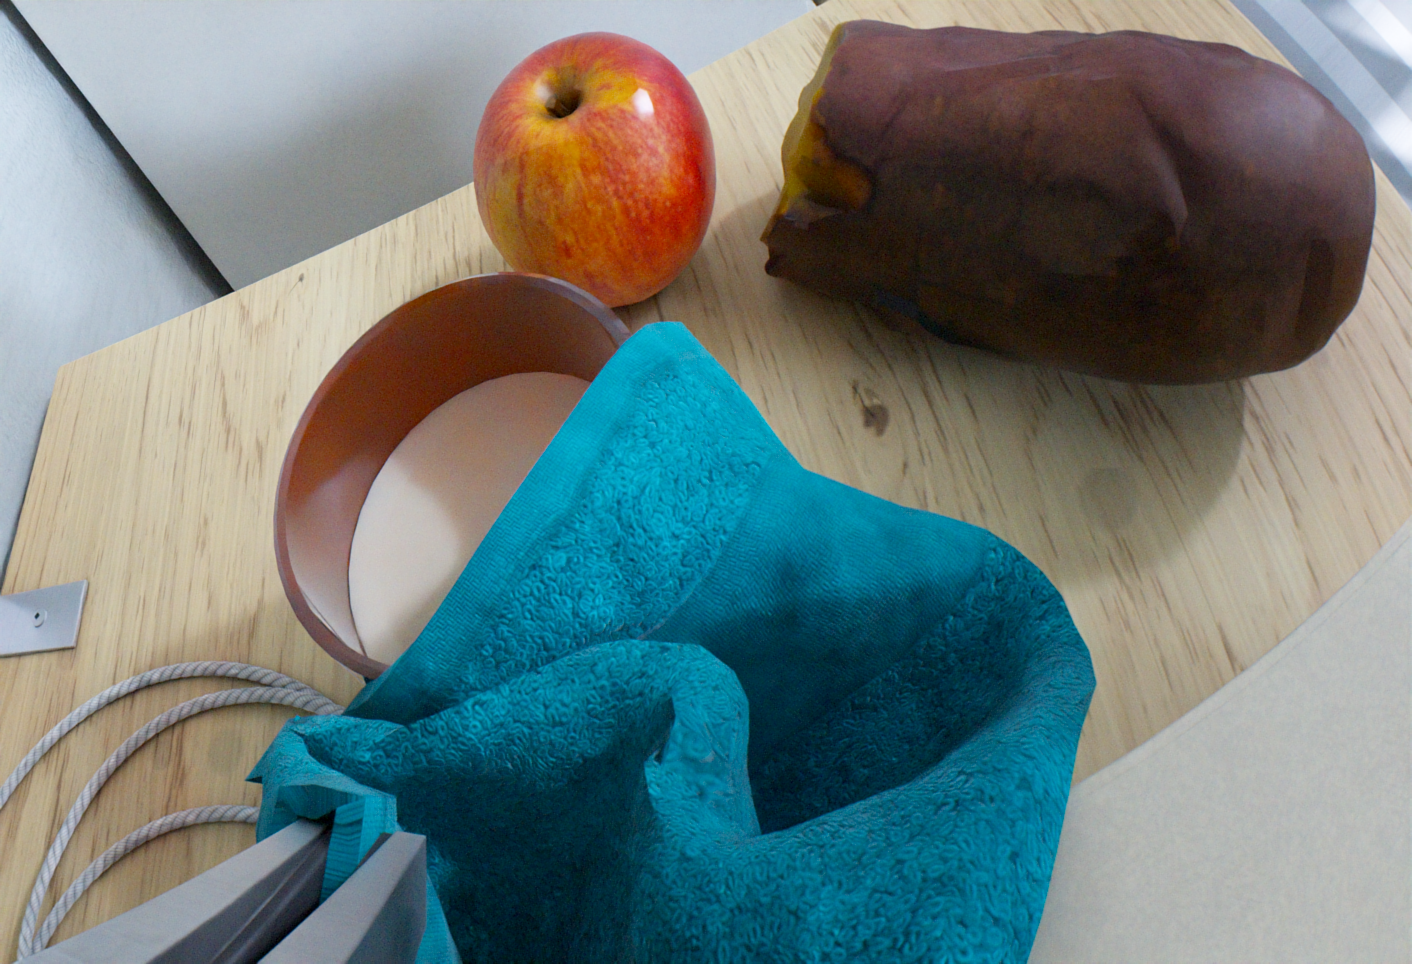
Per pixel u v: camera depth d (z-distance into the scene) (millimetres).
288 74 489
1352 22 453
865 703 101
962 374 147
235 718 227
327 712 203
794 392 177
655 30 425
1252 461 82
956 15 196
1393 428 55
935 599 93
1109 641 93
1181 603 84
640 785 86
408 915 78
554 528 118
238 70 494
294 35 474
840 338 176
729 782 83
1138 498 101
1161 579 90
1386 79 389
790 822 107
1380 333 64
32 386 419
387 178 516
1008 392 136
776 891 62
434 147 497
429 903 96
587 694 105
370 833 88
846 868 59
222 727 228
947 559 93
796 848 65
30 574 326
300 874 84
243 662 239
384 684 126
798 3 395
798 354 182
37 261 458
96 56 506
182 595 271
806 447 167
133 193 565
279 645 235
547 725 106
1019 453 127
